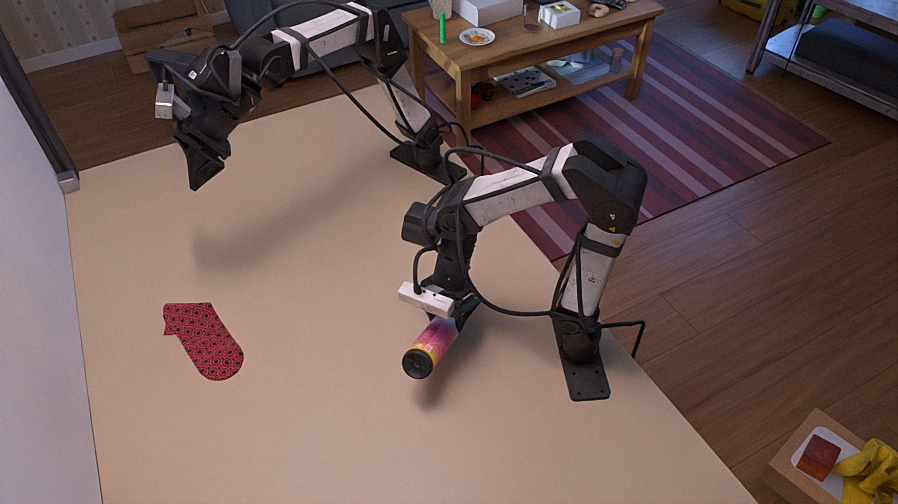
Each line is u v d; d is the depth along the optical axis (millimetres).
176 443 1030
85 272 1306
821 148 2678
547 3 2679
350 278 1277
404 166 1527
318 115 1690
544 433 1029
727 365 1929
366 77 3164
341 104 1725
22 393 823
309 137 1621
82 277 1296
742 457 1719
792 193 2478
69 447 916
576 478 974
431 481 976
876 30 3198
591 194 824
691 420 1802
